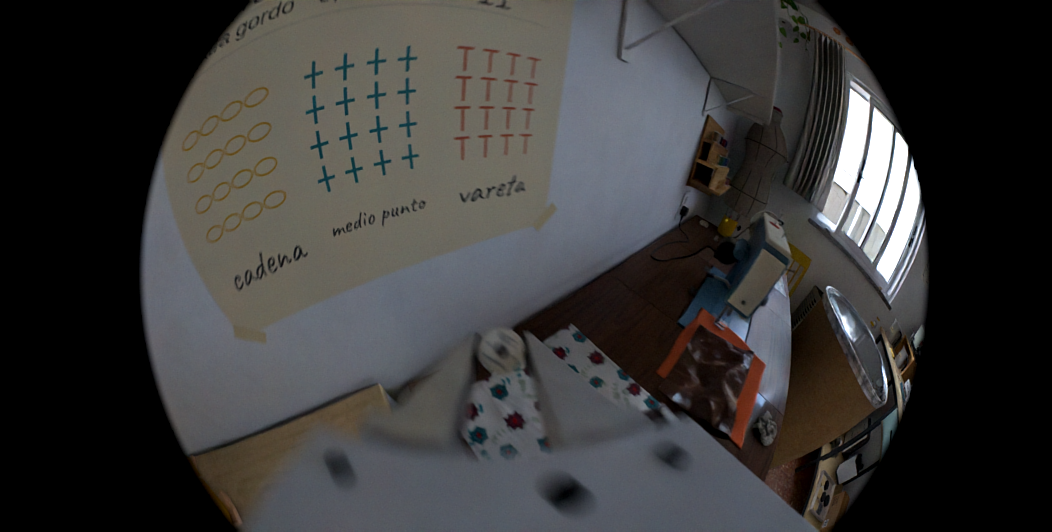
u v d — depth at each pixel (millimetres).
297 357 172
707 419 263
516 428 283
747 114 550
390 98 126
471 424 280
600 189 377
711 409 273
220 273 74
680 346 406
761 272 297
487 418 290
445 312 307
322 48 62
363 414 226
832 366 259
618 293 516
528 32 147
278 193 101
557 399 75
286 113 74
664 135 413
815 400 286
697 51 276
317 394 212
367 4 57
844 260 539
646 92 297
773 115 563
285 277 134
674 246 719
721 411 268
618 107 284
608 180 376
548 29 153
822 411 243
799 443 291
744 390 315
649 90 298
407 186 182
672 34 232
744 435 244
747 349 391
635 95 287
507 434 275
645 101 310
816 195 561
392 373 299
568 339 410
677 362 372
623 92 270
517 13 127
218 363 77
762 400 290
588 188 354
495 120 196
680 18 129
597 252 505
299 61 56
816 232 697
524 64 171
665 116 373
